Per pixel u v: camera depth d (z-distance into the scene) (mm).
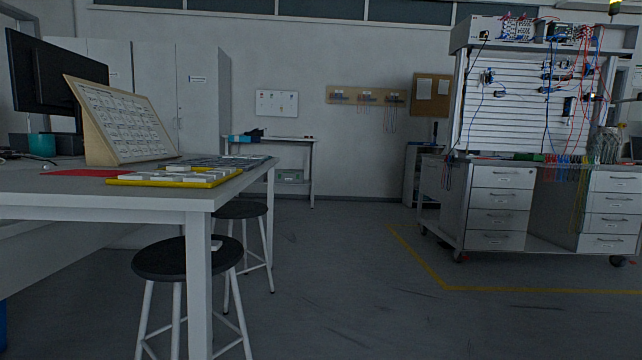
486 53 2157
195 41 3720
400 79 3880
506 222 1970
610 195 1965
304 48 3778
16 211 545
